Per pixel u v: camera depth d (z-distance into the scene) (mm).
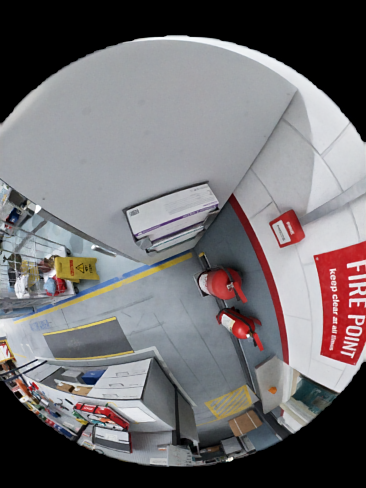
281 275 411
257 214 436
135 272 1607
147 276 1605
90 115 82
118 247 585
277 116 130
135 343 1437
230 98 105
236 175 377
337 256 159
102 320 1469
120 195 279
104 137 128
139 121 127
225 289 652
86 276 1364
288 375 416
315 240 228
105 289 1552
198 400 1237
